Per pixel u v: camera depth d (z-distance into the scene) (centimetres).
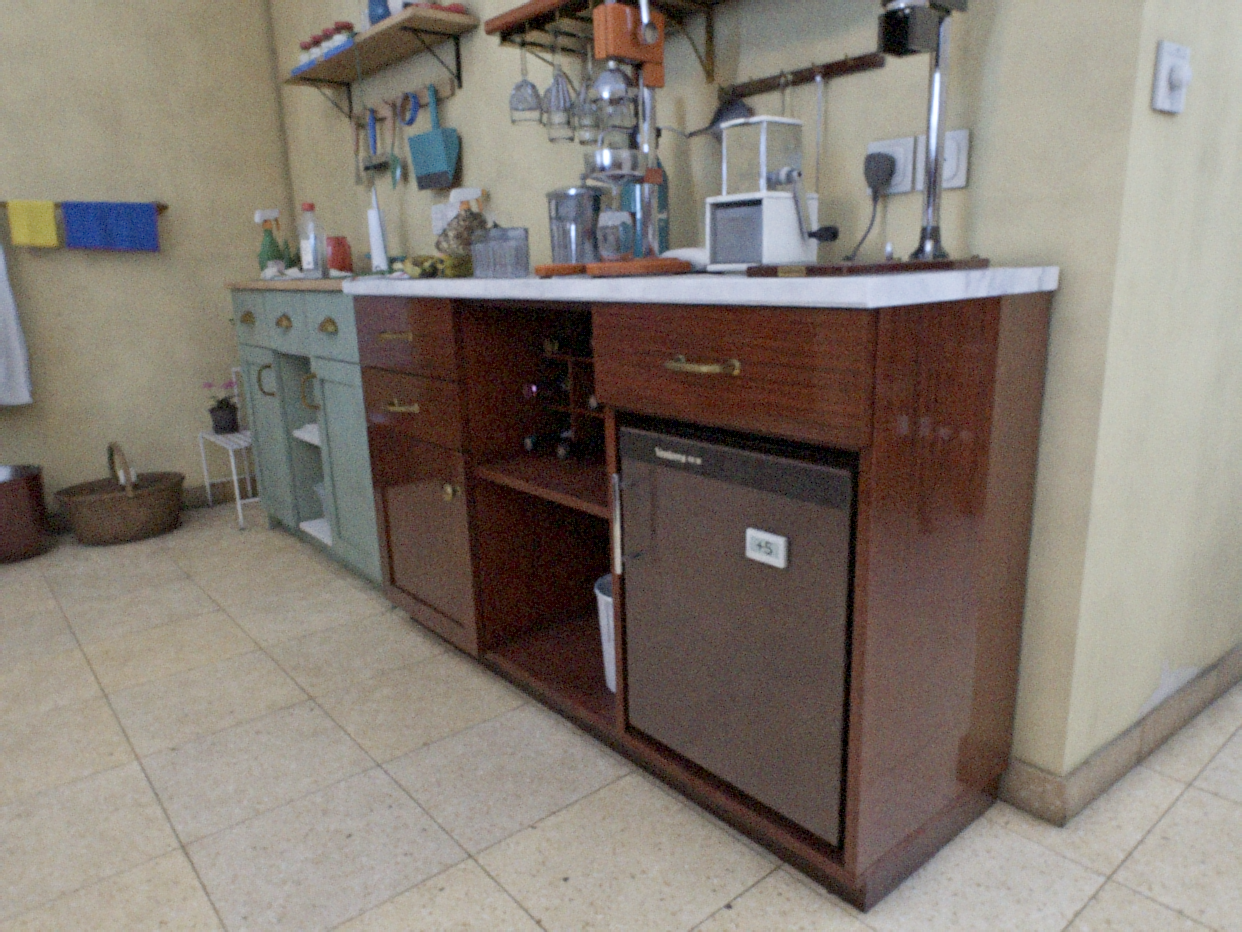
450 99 233.9
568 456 167.1
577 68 191.1
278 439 268.6
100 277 298.7
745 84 155.1
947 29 111.1
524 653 178.5
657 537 130.7
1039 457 126.7
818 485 104.8
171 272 312.7
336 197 303.0
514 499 179.4
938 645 115.6
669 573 130.0
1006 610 127.7
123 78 293.4
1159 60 110.4
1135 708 146.4
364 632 212.8
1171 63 111.9
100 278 298.7
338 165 297.0
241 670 194.5
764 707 119.2
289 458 267.4
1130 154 111.1
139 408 313.3
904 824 117.8
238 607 231.1
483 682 185.5
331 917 119.5
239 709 177.2
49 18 277.8
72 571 263.5
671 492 126.3
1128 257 115.8
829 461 106.0
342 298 210.4
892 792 114.1
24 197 281.3
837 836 113.2
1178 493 141.2
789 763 117.4
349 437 225.0
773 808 121.5
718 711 126.9
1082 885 121.2
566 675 168.4
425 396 177.5
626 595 139.5
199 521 312.5
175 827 140.0
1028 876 123.3
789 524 109.7
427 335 172.1
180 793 149.1
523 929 116.3
